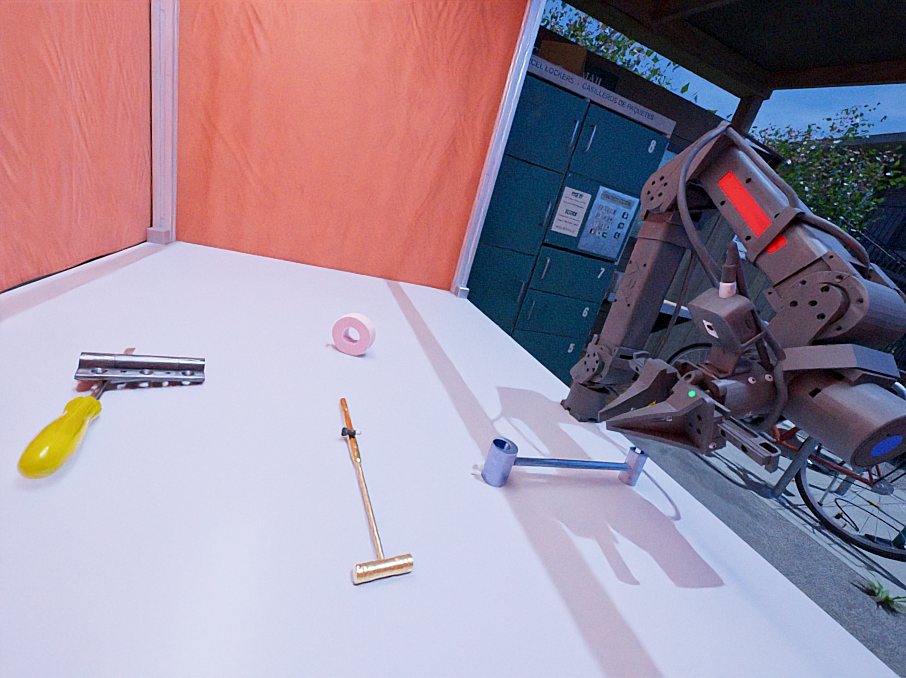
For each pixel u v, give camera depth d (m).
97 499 0.268
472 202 1.196
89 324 0.486
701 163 0.435
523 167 1.546
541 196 1.616
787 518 1.962
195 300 0.649
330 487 0.334
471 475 0.399
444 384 0.589
